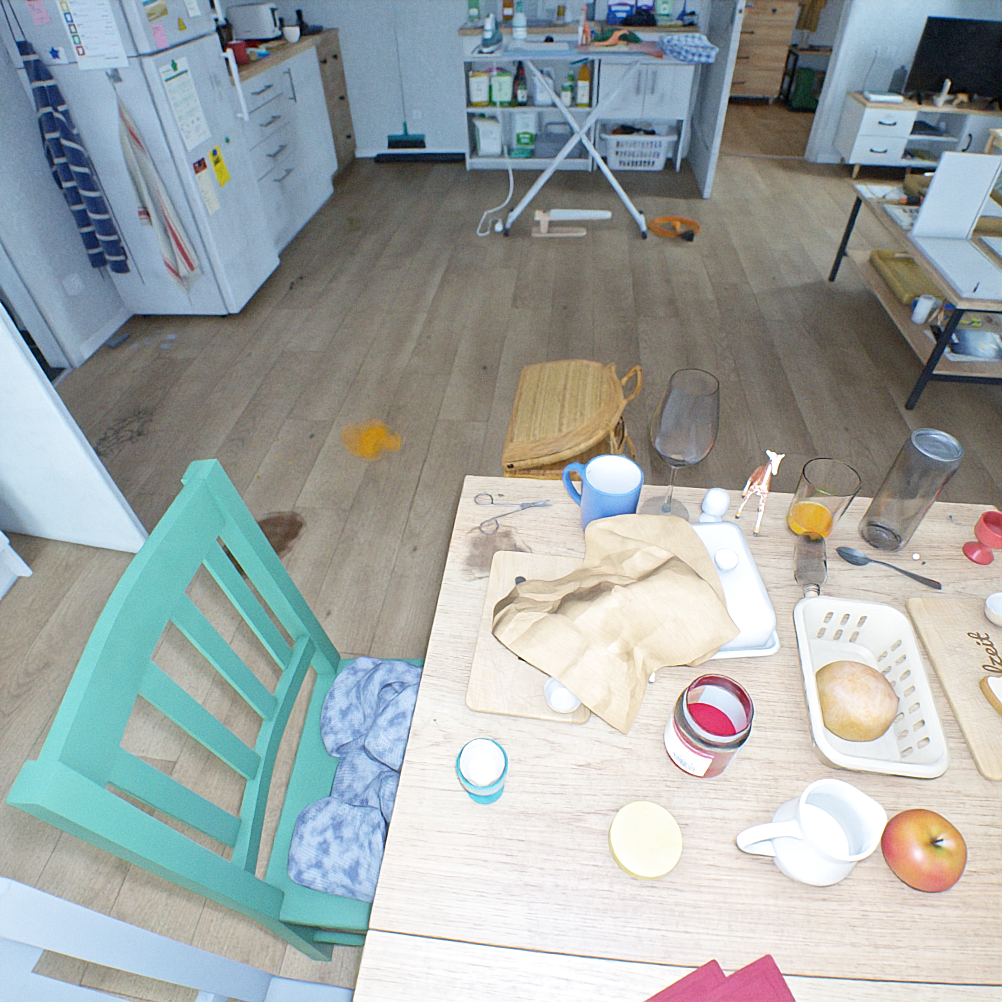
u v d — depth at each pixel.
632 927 0.522
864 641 0.695
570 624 0.642
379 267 3.192
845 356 2.478
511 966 0.505
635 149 4.088
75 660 1.579
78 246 2.569
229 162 2.628
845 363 2.441
